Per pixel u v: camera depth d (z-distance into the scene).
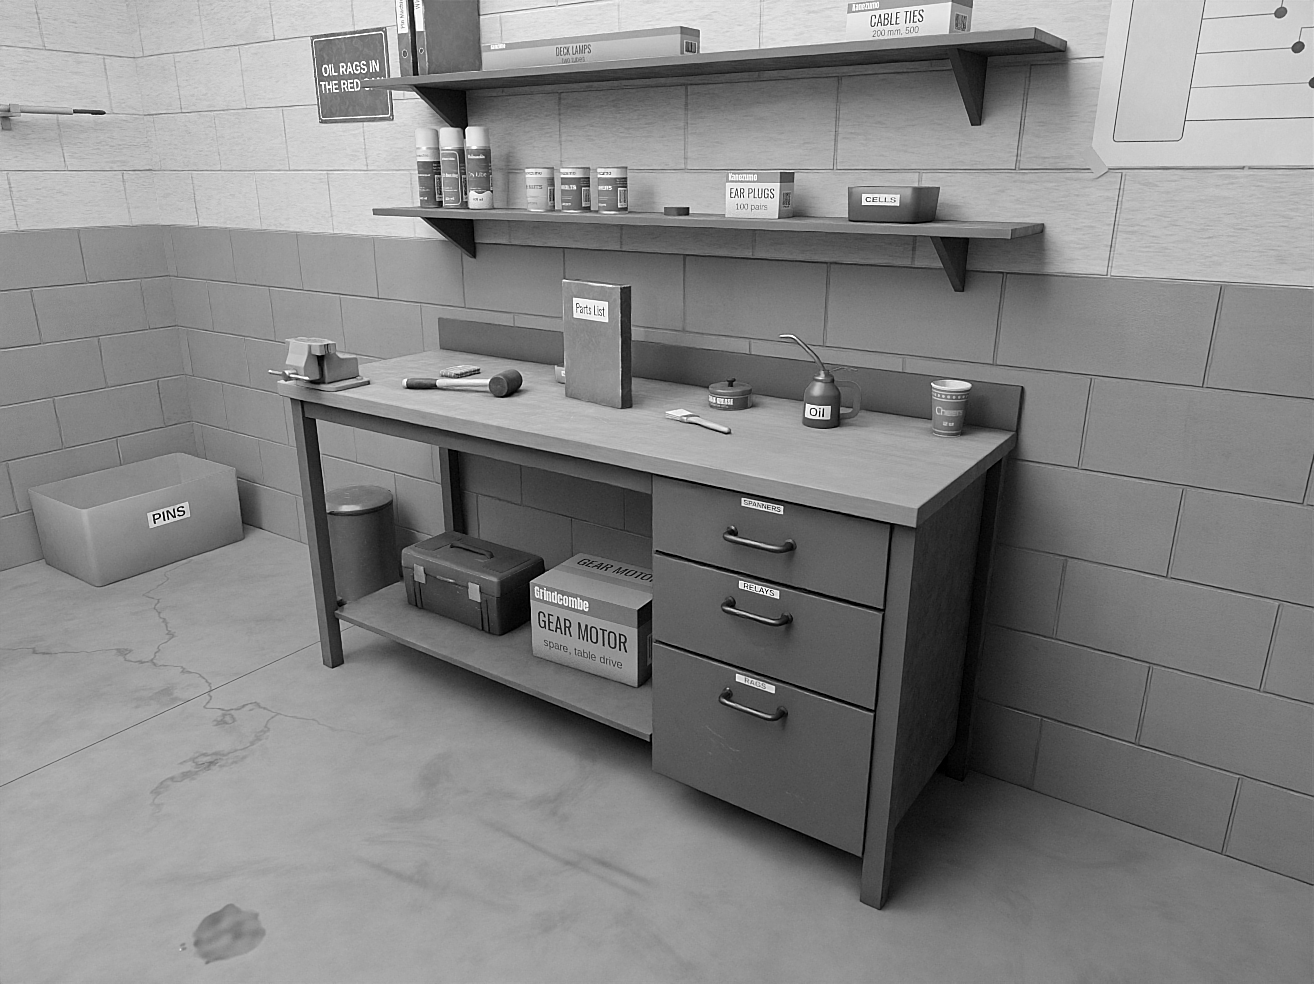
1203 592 1.979
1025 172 1.963
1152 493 1.985
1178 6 1.741
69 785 2.342
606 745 2.501
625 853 2.106
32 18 3.344
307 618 3.212
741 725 2.010
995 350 2.091
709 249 2.433
